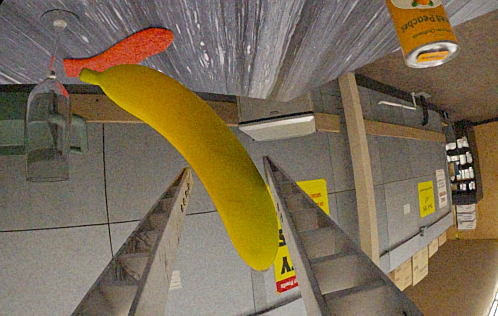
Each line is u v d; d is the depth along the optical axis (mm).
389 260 2353
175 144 143
